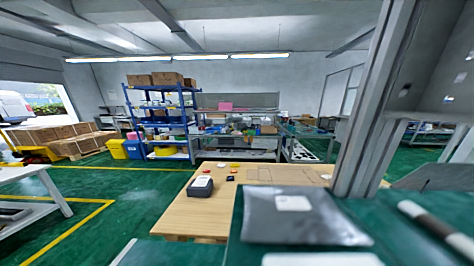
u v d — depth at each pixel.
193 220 0.624
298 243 0.221
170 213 0.664
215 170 1.072
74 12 2.065
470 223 0.255
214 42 3.594
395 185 0.532
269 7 1.953
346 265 0.147
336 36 3.286
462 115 0.190
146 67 4.721
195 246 0.482
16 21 2.127
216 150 2.724
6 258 1.019
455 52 0.197
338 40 3.506
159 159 2.738
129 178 2.069
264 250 0.211
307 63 4.371
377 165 0.302
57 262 0.993
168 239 0.629
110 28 2.595
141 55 3.101
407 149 3.232
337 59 4.279
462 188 0.521
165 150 2.618
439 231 0.226
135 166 2.448
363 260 0.152
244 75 4.619
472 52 4.001
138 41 3.242
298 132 2.195
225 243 0.839
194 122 2.657
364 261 0.151
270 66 4.469
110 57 3.145
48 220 1.344
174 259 0.443
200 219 0.629
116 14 2.095
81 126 3.280
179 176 2.117
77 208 1.493
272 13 2.087
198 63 4.571
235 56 3.032
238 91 4.823
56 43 3.614
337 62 4.309
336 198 0.322
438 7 0.192
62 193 1.738
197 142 3.127
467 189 0.524
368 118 0.257
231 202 0.734
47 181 1.214
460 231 0.240
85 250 1.072
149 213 1.422
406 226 0.250
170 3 1.958
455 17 0.195
